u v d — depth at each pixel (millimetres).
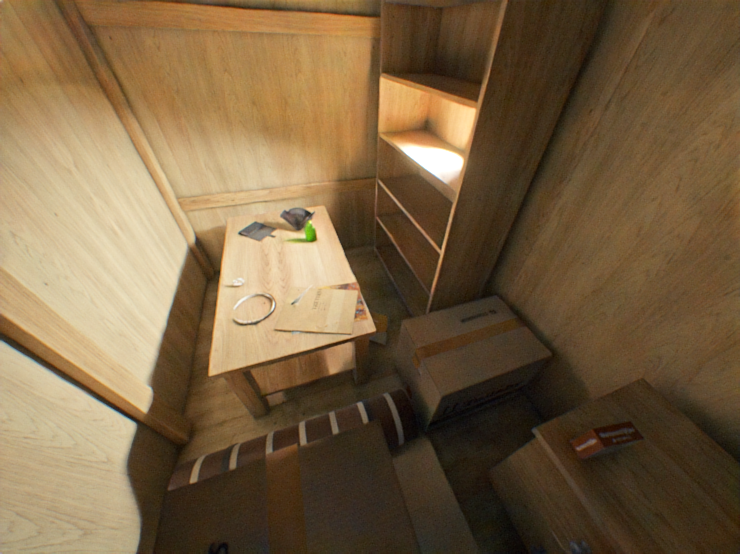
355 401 1178
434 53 1249
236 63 1154
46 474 547
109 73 1023
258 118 1309
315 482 390
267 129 1352
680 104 581
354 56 1278
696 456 571
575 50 682
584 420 620
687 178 594
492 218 990
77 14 902
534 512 685
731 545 468
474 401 1027
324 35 1191
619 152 704
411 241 1535
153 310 1051
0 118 606
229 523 353
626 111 672
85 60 952
